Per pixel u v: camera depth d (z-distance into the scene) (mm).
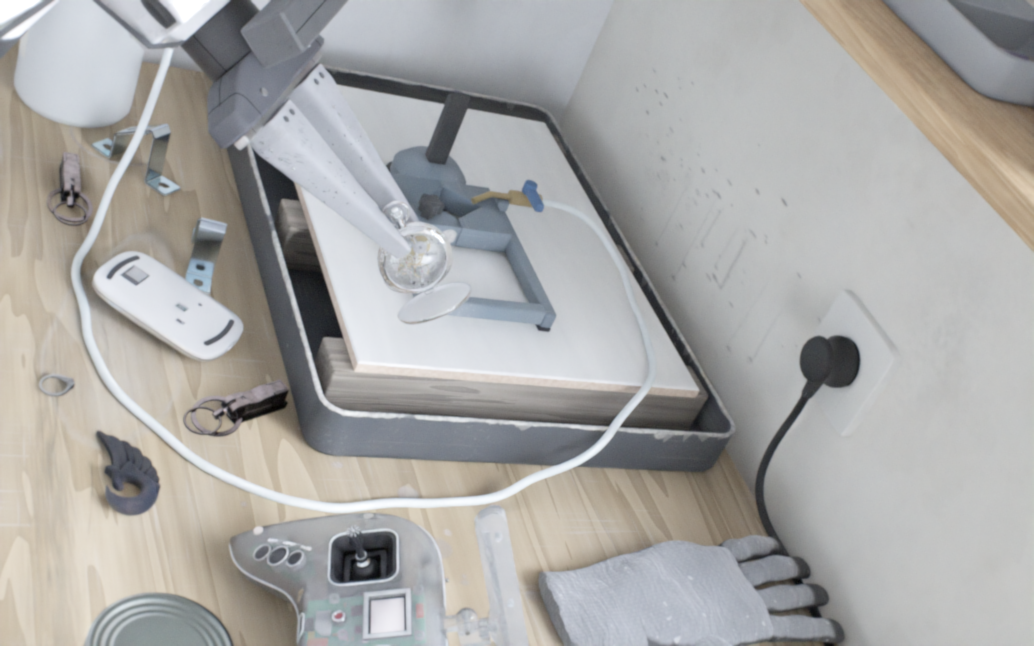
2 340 910
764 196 1151
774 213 1136
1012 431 891
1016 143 730
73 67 1104
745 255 1167
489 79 1425
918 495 961
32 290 961
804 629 952
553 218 1210
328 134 859
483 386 1000
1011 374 896
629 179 1349
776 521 1099
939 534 940
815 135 1097
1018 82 765
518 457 1004
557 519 982
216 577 821
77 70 1106
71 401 890
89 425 880
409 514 928
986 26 841
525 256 1105
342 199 834
